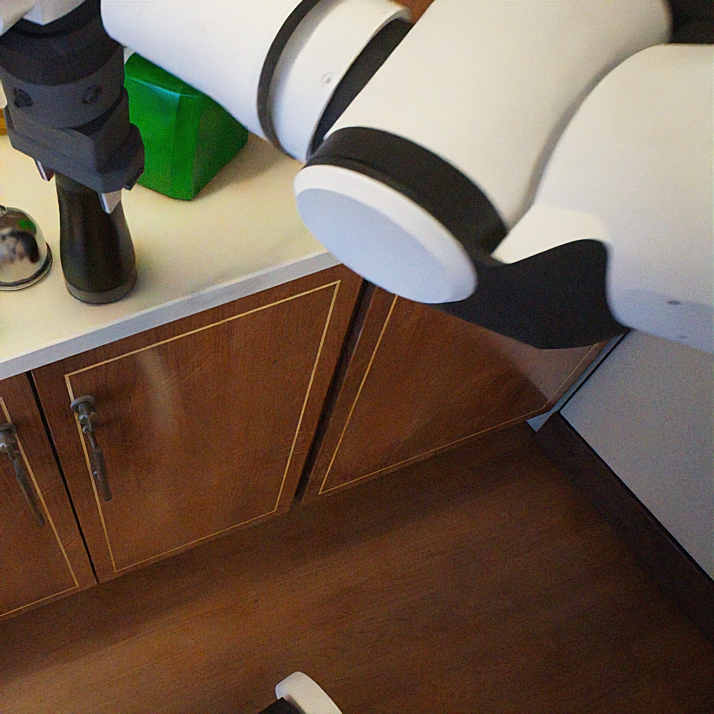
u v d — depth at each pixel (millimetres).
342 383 1013
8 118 540
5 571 1130
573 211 212
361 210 234
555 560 1379
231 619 1380
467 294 244
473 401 1249
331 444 1179
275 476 1207
